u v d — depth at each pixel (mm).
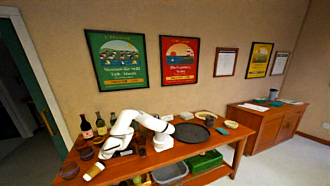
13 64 2167
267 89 2005
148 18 992
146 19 989
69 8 797
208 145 862
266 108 1505
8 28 751
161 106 1323
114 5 881
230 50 1419
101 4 852
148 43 1056
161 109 1335
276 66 1871
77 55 895
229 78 1580
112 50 961
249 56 1583
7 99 1960
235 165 1199
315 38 1696
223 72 1491
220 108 1710
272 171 1367
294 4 1587
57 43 831
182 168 1207
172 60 1183
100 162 671
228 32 1337
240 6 1286
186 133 1022
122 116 610
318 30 1659
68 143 1064
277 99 1888
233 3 1243
